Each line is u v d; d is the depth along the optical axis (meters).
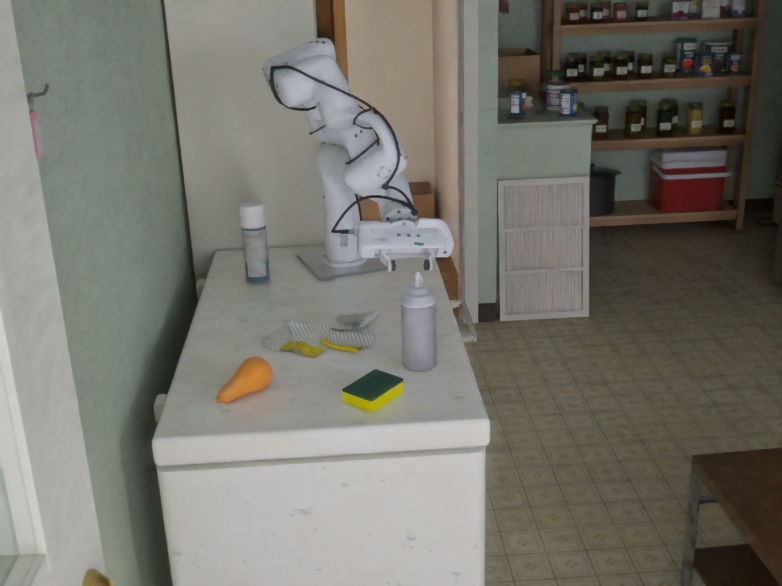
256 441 1.700
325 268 2.469
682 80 5.123
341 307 2.241
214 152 2.597
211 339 2.092
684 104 5.486
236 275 2.470
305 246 2.674
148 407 2.049
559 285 4.313
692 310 4.379
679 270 4.871
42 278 0.861
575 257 4.299
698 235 5.386
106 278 1.744
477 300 4.280
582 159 4.199
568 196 4.237
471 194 4.102
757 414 3.460
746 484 2.249
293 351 2.019
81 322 1.564
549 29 5.215
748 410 3.489
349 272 2.437
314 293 2.332
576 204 4.242
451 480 1.755
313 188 2.651
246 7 2.469
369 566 1.811
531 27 5.277
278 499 1.746
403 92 5.360
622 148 5.239
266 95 2.552
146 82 2.216
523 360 3.943
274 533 1.771
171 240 2.434
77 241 1.565
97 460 1.617
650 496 2.996
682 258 5.038
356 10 5.186
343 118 2.046
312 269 2.466
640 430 3.380
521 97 4.136
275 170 2.626
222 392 1.794
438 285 2.356
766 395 3.592
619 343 4.068
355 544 1.791
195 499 1.735
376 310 2.217
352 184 2.037
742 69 5.435
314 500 1.751
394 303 2.254
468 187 4.090
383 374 1.828
